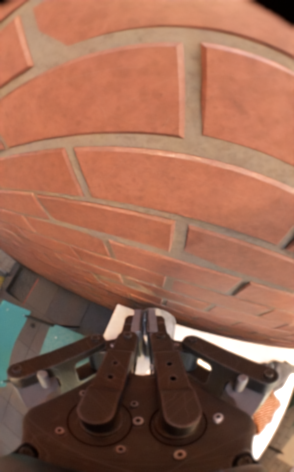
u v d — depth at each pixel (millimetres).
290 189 78
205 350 73
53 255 496
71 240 322
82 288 847
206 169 102
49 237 374
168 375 54
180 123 83
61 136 122
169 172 118
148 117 87
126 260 292
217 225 146
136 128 97
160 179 127
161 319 122
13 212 337
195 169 106
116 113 90
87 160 136
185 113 77
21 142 138
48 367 61
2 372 456
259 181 88
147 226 188
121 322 477
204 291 281
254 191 96
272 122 53
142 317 129
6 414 744
